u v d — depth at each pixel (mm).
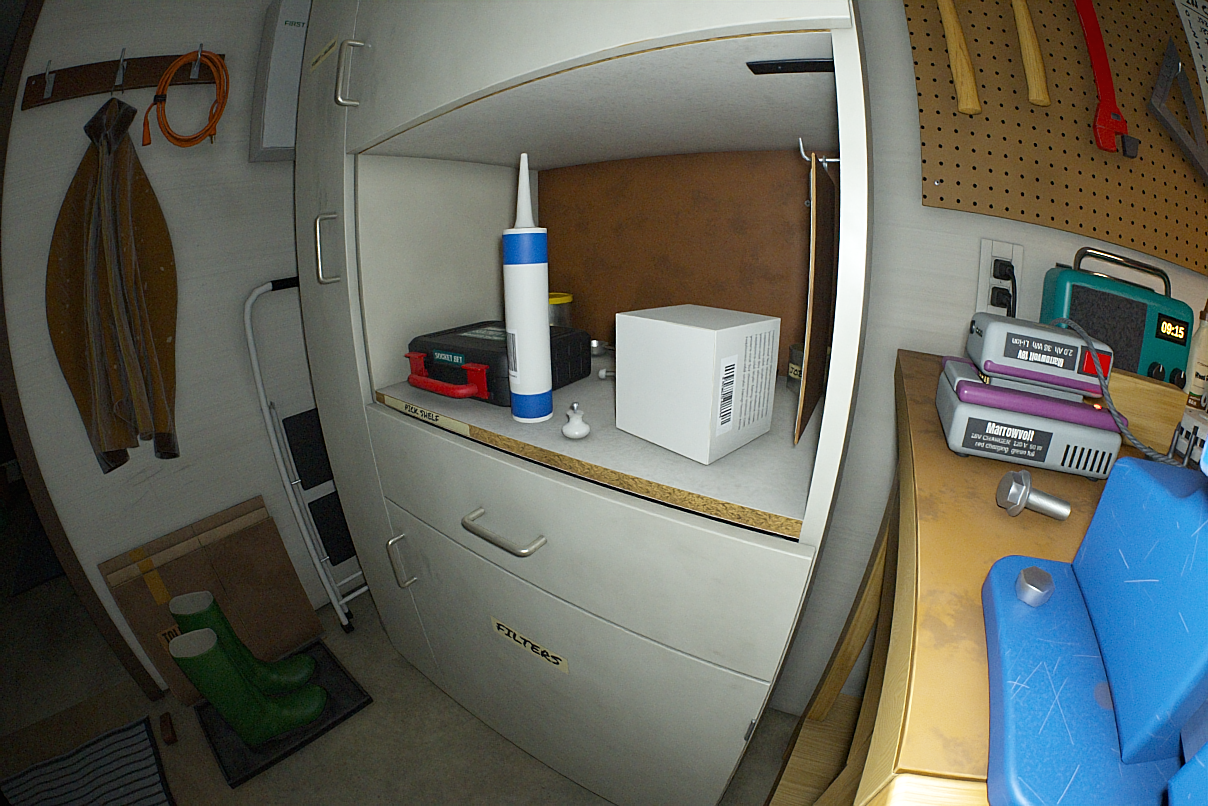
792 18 210
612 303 830
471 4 337
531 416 512
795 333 661
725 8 230
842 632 664
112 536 573
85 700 401
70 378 469
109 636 502
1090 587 90
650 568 390
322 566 1032
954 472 233
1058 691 66
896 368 557
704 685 394
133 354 556
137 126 498
